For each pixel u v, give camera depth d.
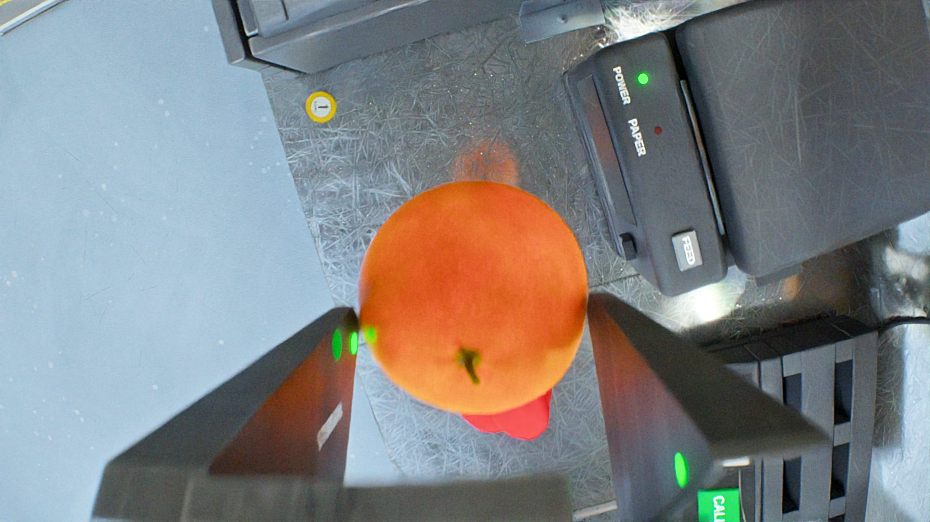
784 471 0.446
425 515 0.066
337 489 0.069
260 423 0.096
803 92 0.262
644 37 0.273
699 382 0.095
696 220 0.292
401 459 0.476
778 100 0.264
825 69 0.259
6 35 1.267
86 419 1.532
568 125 0.406
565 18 0.384
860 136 0.266
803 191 0.274
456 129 0.409
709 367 0.101
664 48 0.272
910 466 0.469
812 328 0.420
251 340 1.447
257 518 0.067
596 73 0.282
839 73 0.259
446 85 0.402
